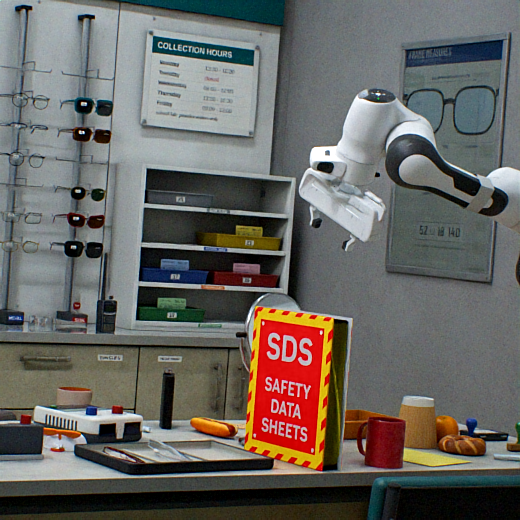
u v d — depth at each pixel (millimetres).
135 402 4764
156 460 2966
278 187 5276
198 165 5245
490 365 4395
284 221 5229
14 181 4841
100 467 2898
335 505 3471
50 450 3052
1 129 4873
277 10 5350
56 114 4966
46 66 4939
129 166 4993
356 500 3140
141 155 5132
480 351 4437
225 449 3161
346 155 2899
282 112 5442
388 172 2836
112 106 4904
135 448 3093
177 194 4996
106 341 4679
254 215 5136
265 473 2971
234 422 3687
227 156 5302
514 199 2904
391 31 4914
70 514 3134
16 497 2754
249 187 5354
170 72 5149
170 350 4812
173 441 3154
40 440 2935
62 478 2750
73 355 4642
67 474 2795
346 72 5128
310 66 5328
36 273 4961
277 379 3165
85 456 2972
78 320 4881
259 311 3224
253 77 5316
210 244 5136
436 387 4608
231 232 5327
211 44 5223
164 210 5188
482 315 4438
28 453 2924
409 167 2802
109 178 5076
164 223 5190
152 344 4761
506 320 4344
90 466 2901
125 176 5015
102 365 4693
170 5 5134
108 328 4756
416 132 2839
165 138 5175
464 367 4497
